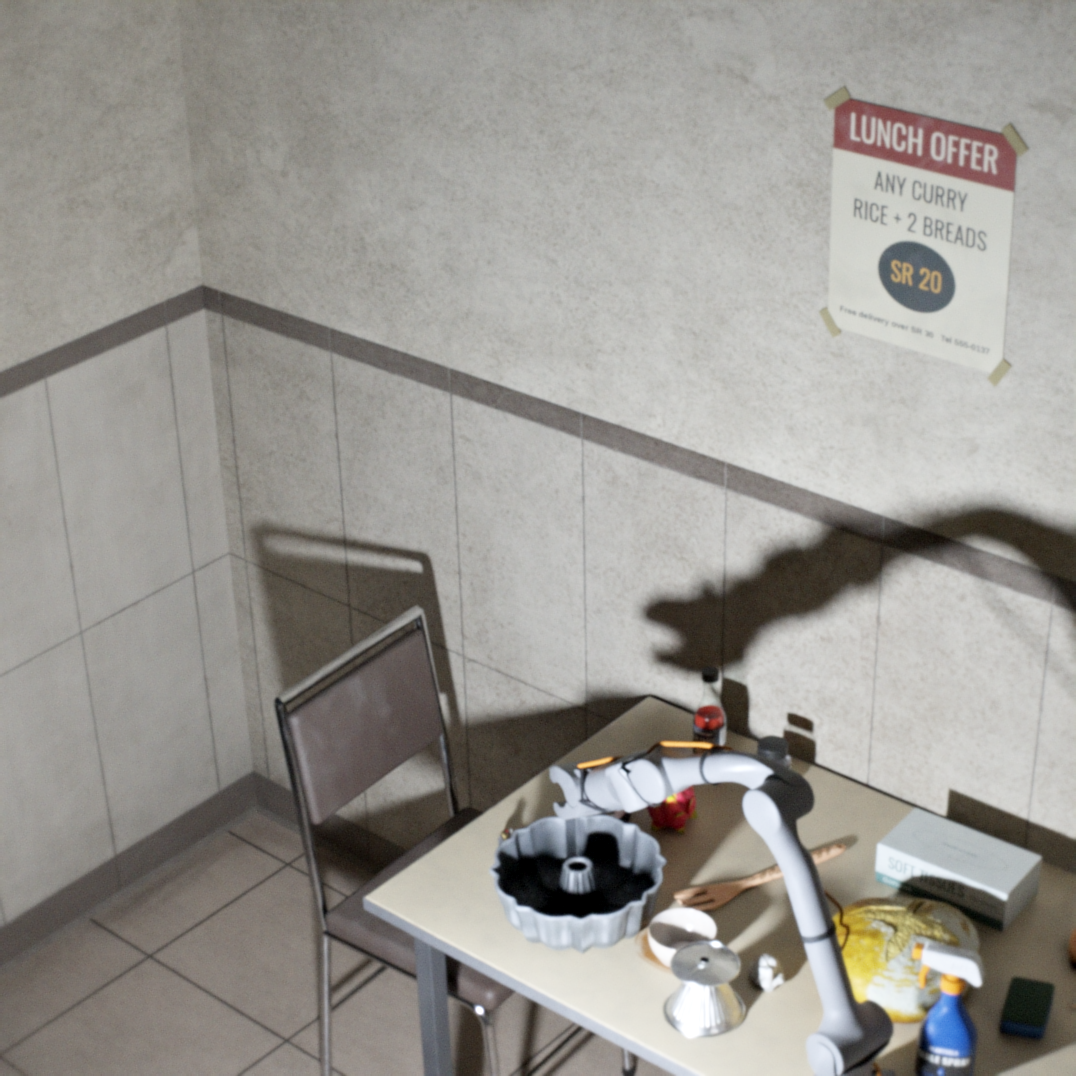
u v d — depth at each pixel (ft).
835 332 10.866
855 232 10.549
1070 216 9.738
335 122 12.641
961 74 9.820
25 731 13.968
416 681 12.865
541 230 11.913
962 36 9.736
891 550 11.183
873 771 11.856
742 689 12.269
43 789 14.243
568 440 12.407
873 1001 9.672
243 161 13.306
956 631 11.105
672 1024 10.220
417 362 12.979
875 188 10.371
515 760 13.823
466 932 10.878
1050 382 10.157
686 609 12.314
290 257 13.364
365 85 12.362
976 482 10.664
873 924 10.364
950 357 10.469
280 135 12.995
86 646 14.179
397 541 13.744
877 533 11.200
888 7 9.931
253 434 14.287
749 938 10.779
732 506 11.786
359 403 13.469
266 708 15.414
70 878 14.680
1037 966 10.505
